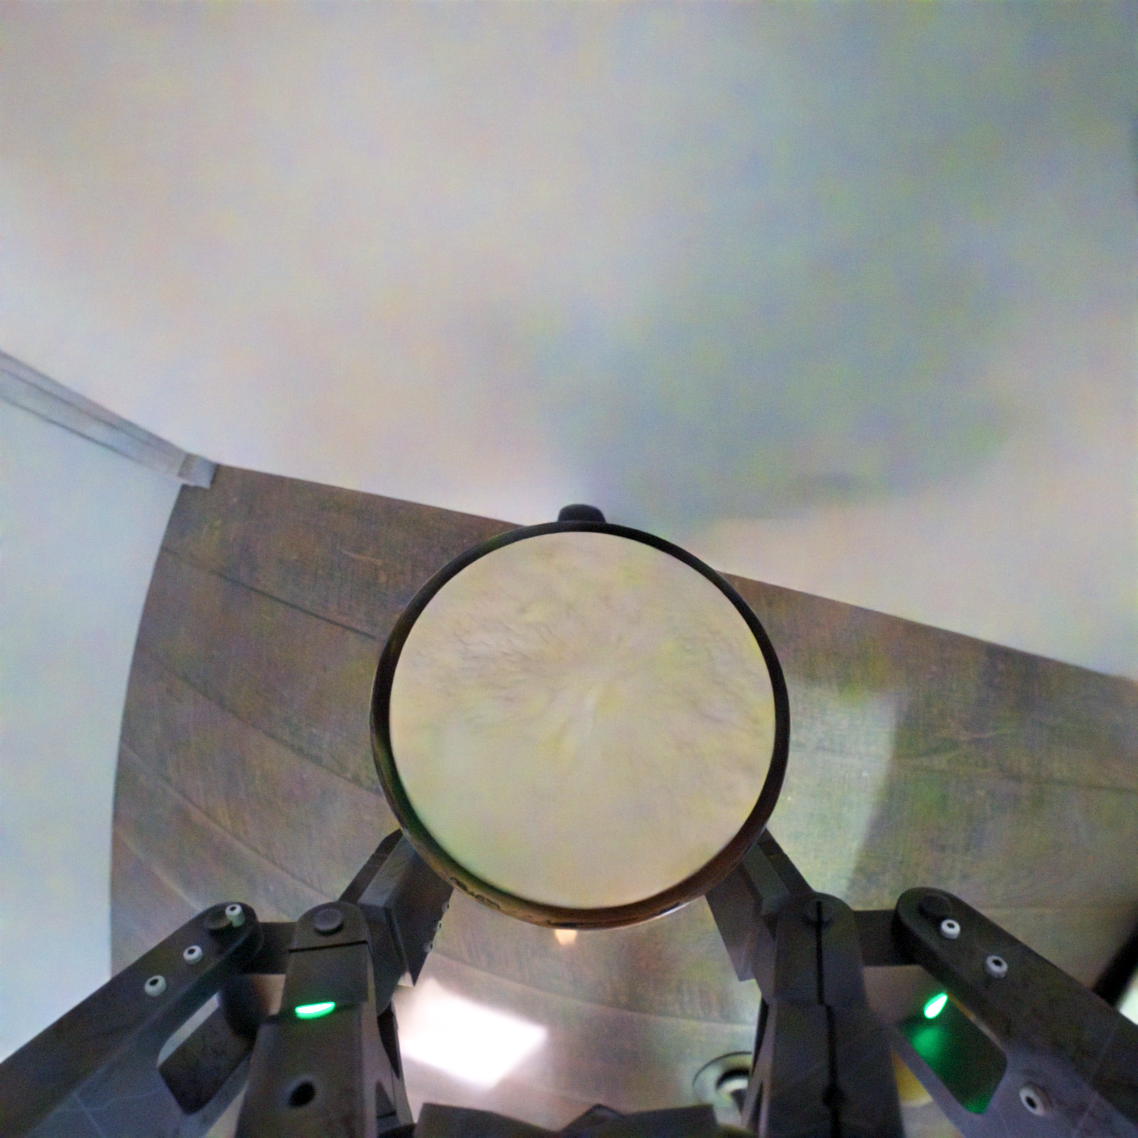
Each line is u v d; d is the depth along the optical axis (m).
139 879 0.257
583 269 0.069
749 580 0.260
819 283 0.055
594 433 0.135
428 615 0.072
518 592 0.073
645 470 0.152
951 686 0.224
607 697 0.059
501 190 0.054
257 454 0.268
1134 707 0.185
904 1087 0.117
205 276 0.079
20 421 0.169
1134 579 0.081
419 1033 0.209
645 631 0.068
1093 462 0.055
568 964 0.217
